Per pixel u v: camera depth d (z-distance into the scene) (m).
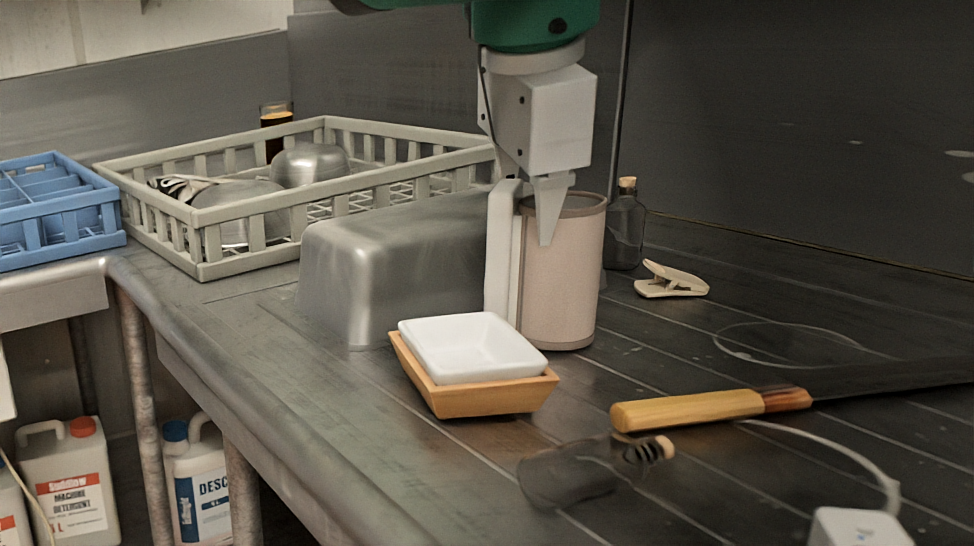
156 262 1.168
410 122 1.450
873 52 0.744
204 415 1.523
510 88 0.640
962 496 0.476
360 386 0.721
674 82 0.941
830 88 0.785
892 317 0.683
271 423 0.664
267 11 1.823
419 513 0.537
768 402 0.570
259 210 1.034
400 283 0.788
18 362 1.981
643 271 0.856
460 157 1.087
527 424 0.620
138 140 1.827
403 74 1.438
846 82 0.771
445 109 1.348
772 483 0.514
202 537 1.548
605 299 0.807
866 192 0.776
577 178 1.111
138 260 1.192
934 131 0.713
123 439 2.037
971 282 0.709
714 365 0.657
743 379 0.631
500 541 0.504
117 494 1.809
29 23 1.715
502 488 0.553
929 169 0.723
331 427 0.657
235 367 0.765
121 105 1.791
